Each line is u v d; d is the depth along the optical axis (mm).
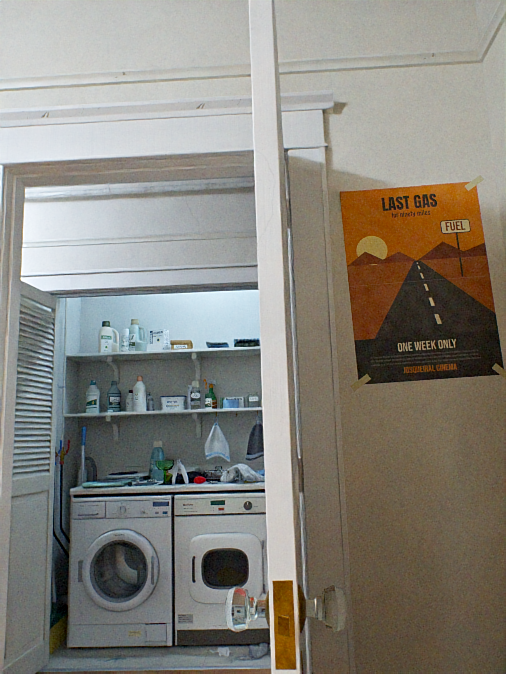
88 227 3304
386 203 1694
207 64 1788
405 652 1472
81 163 1769
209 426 4033
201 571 3156
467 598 1488
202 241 3254
